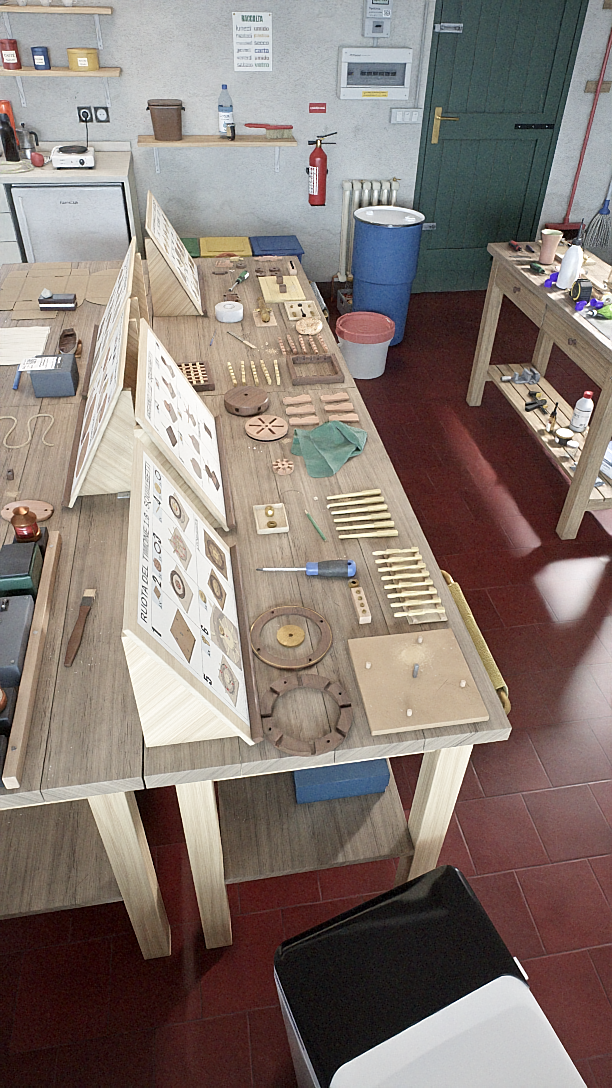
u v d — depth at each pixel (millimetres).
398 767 1969
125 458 1548
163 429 1383
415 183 4341
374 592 1372
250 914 1655
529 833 1828
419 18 3793
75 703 1150
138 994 1522
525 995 1166
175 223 4259
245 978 1551
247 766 1079
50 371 1901
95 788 1049
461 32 3865
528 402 3201
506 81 4079
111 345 1721
